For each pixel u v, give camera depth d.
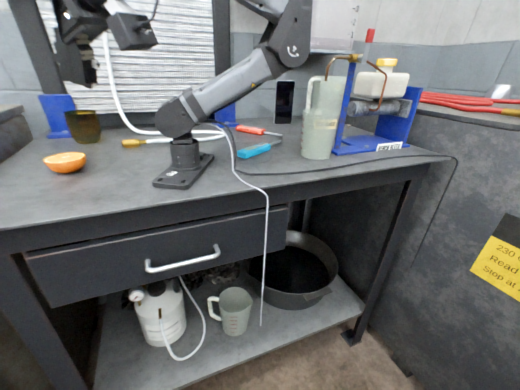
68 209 0.406
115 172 0.543
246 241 0.574
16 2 0.635
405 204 0.778
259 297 1.078
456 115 0.699
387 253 0.874
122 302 1.000
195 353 0.868
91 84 0.510
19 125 0.739
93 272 0.465
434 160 0.674
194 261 0.497
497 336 0.698
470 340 0.763
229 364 0.839
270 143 0.723
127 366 0.827
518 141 0.594
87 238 0.443
